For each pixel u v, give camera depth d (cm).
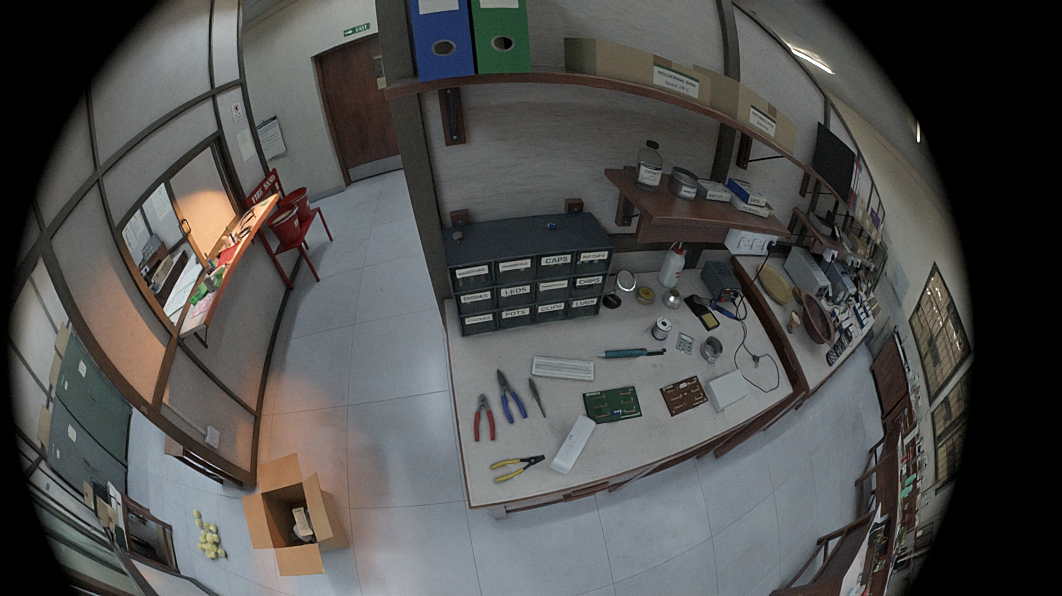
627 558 114.8
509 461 72.7
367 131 291.4
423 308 207.8
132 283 52.6
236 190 142.5
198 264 127.9
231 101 90.9
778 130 31.5
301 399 174.3
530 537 127.3
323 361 189.5
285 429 162.7
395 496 141.4
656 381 82.3
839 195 38.4
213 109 74.5
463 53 26.2
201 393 112.2
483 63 28.1
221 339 138.4
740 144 59.4
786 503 104.1
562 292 89.9
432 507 138.0
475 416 79.8
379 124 287.8
